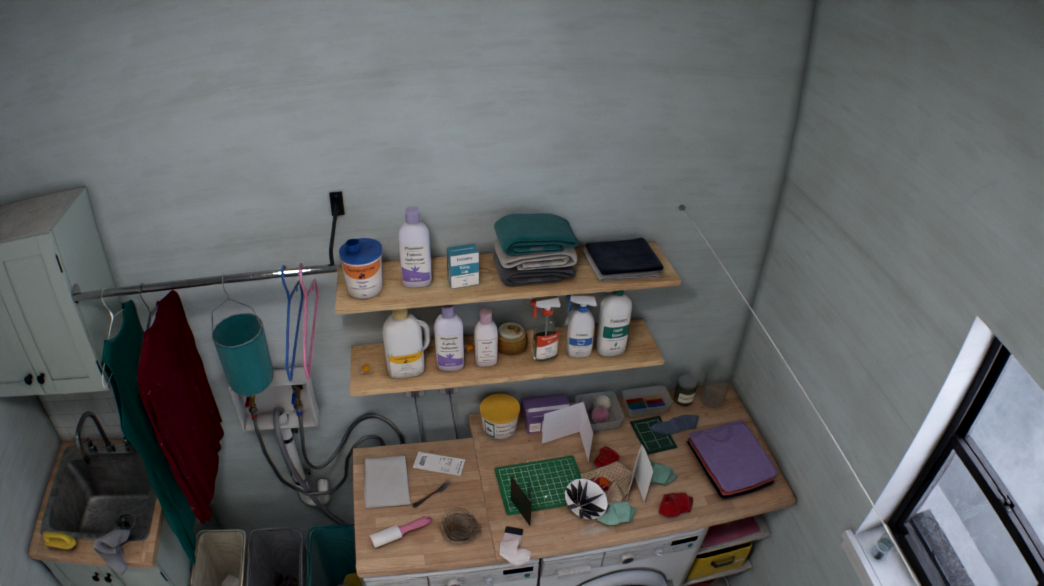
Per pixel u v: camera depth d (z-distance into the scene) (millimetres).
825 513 2011
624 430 2487
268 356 1819
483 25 1664
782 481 2272
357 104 1730
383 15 1589
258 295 2031
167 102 1577
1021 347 1137
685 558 2283
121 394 1626
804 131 1978
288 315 1697
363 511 2124
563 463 2341
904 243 1556
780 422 2321
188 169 1717
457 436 2480
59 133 1517
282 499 2651
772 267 2307
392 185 1905
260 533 2394
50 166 1567
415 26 1628
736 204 2182
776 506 2184
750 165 2096
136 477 2253
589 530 2104
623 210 2114
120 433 2246
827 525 1996
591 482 2096
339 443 2503
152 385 1603
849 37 1632
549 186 2011
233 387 1790
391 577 1983
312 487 2634
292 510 2707
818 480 2061
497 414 2386
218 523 2687
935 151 1373
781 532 2315
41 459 2001
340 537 2492
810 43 1840
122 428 1623
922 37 1320
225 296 2004
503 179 1967
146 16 1405
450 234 2046
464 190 1964
